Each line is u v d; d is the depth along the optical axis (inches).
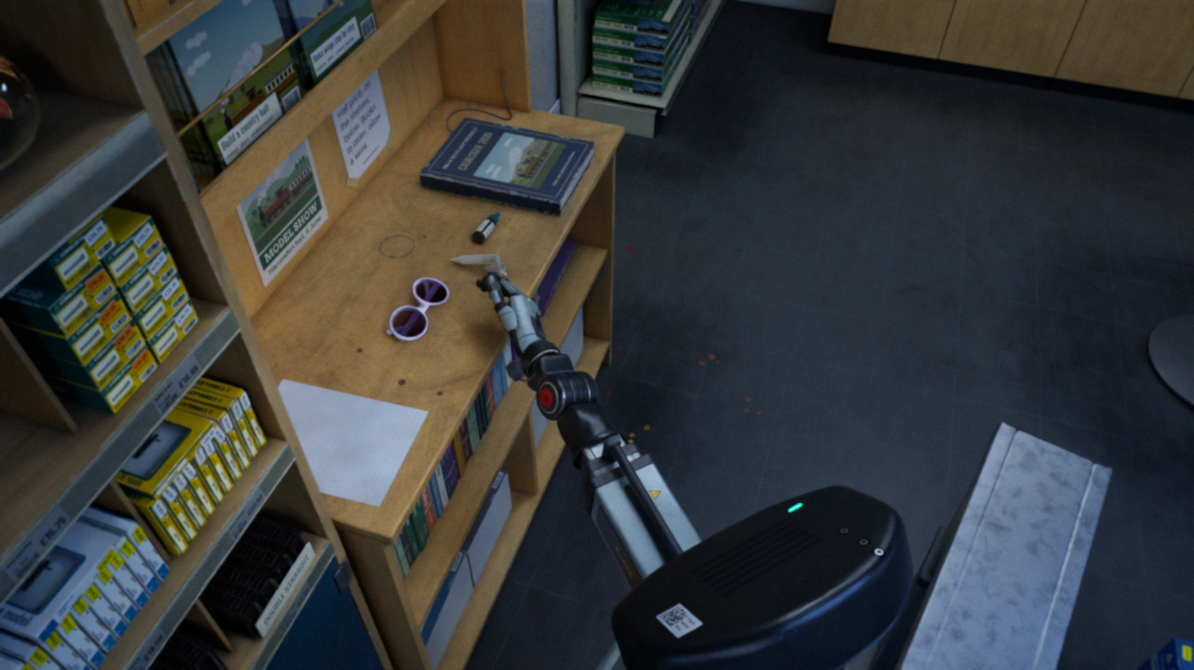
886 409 92.01
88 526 32.05
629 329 100.27
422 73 73.04
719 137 127.87
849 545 23.11
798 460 87.41
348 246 63.44
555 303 79.02
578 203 67.02
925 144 126.67
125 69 26.04
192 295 33.55
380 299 59.53
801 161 123.63
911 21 135.50
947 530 38.40
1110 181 120.41
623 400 92.87
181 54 44.23
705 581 23.42
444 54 74.67
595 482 45.32
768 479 85.81
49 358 28.13
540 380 50.22
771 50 146.15
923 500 84.10
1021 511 31.43
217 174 49.59
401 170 70.04
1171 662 47.86
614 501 44.84
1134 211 115.72
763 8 156.99
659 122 127.84
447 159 68.92
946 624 28.43
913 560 79.59
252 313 58.23
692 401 92.77
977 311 102.37
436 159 68.93
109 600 31.90
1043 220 114.34
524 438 73.88
